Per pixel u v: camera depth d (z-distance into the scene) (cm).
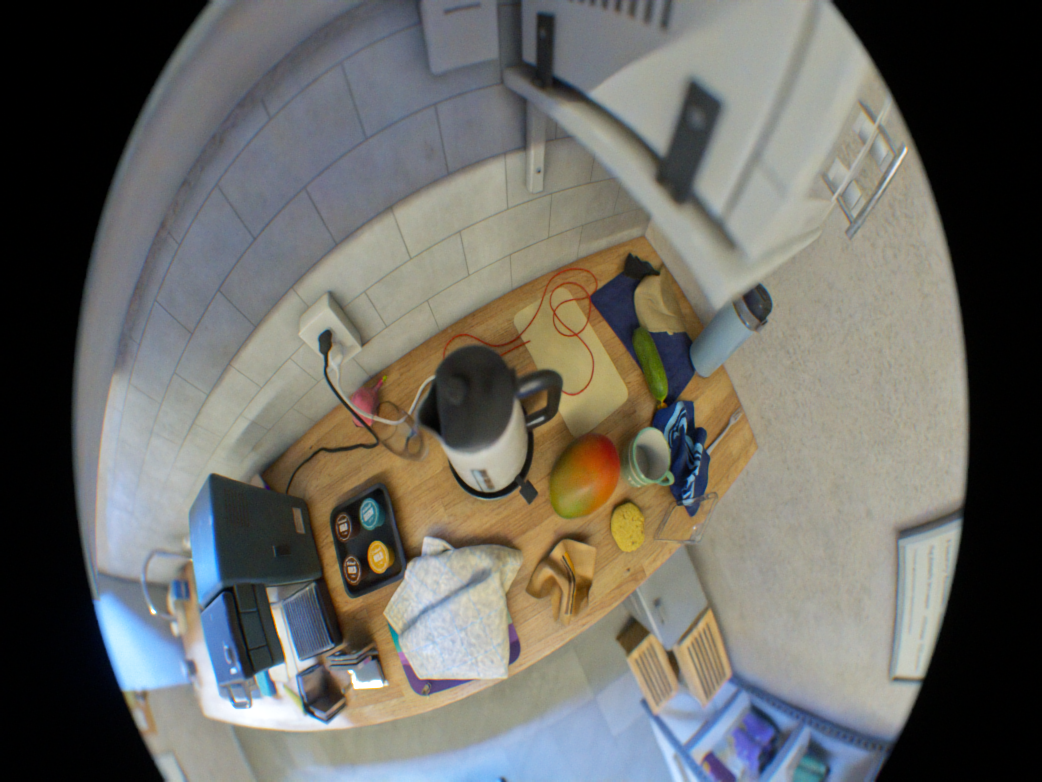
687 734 90.5
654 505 49.6
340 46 10.5
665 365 56.6
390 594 46.0
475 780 96.8
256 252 20.5
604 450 43.2
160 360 11.8
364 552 47.6
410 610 44.6
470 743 104.6
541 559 47.9
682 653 77.2
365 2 8.1
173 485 23.5
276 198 18.3
